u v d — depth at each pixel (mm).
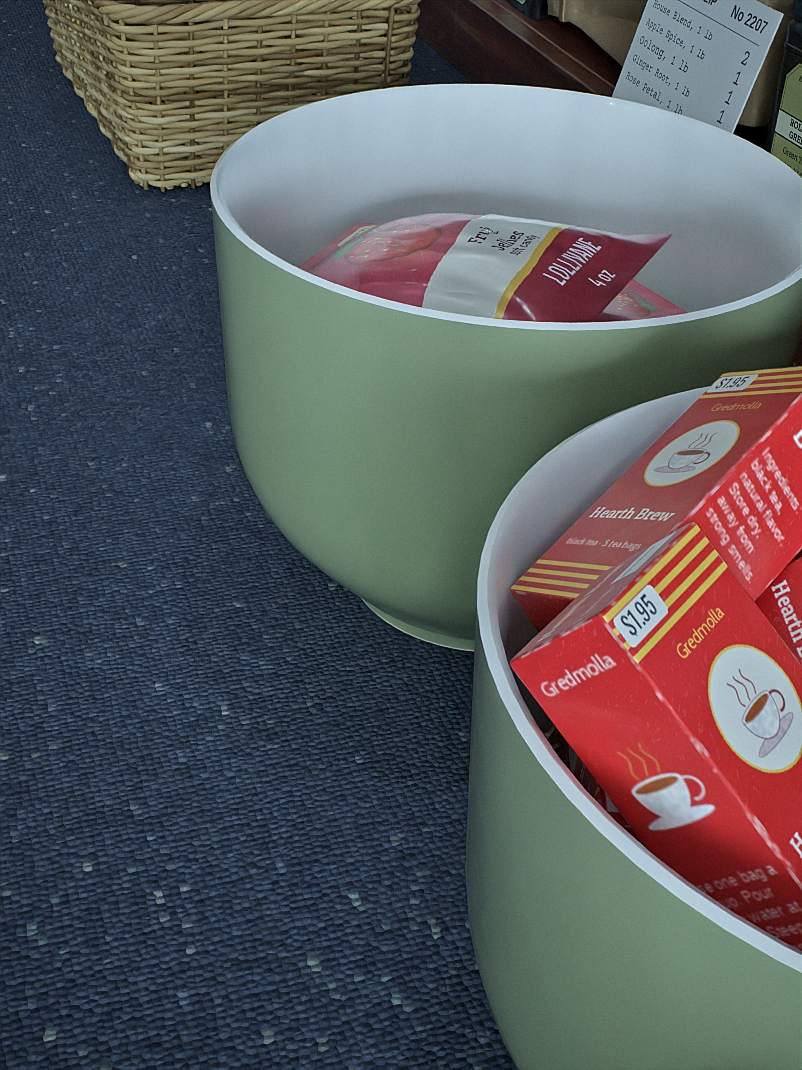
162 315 806
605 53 1040
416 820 500
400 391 450
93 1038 423
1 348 766
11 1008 430
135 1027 426
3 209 917
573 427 450
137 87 895
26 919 457
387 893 473
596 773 283
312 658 569
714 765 263
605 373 439
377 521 487
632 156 606
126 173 977
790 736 277
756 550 331
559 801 272
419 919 464
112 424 707
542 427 449
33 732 527
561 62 1019
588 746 280
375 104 597
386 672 564
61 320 795
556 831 278
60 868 475
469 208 635
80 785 506
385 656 572
